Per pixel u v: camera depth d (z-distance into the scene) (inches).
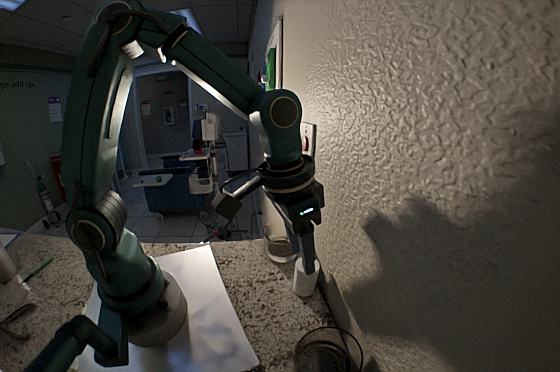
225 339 8.56
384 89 5.99
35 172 51.09
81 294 8.71
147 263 8.37
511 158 1.97
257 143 64.60
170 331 7.85
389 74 5.54
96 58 3.56
